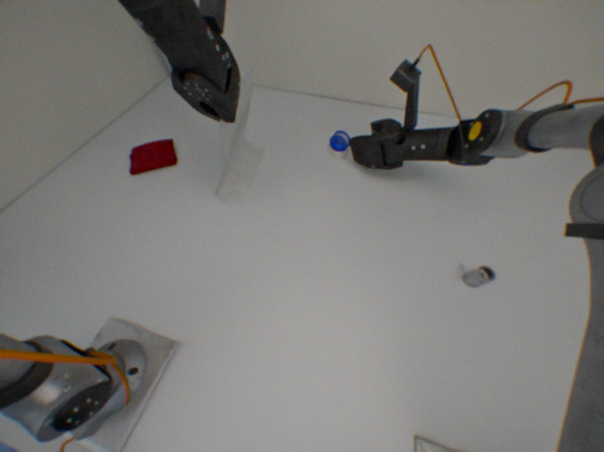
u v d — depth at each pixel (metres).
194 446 0.326
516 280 0.449
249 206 0.550
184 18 0.231
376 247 0.489
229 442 0.328
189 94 0.316
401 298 0.432
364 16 0.594
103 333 0.396
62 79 0.593
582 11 0.488
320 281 0.451
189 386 0.363
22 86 0.531
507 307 0.422
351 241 0.497
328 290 0.441
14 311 0.427
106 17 0.651
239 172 0.606
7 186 0.547
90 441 0.331
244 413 0.345
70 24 0.583
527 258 0.473
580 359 0.186
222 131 0.393
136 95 0.785
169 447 0.326
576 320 0.410
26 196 0.572
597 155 0.211
